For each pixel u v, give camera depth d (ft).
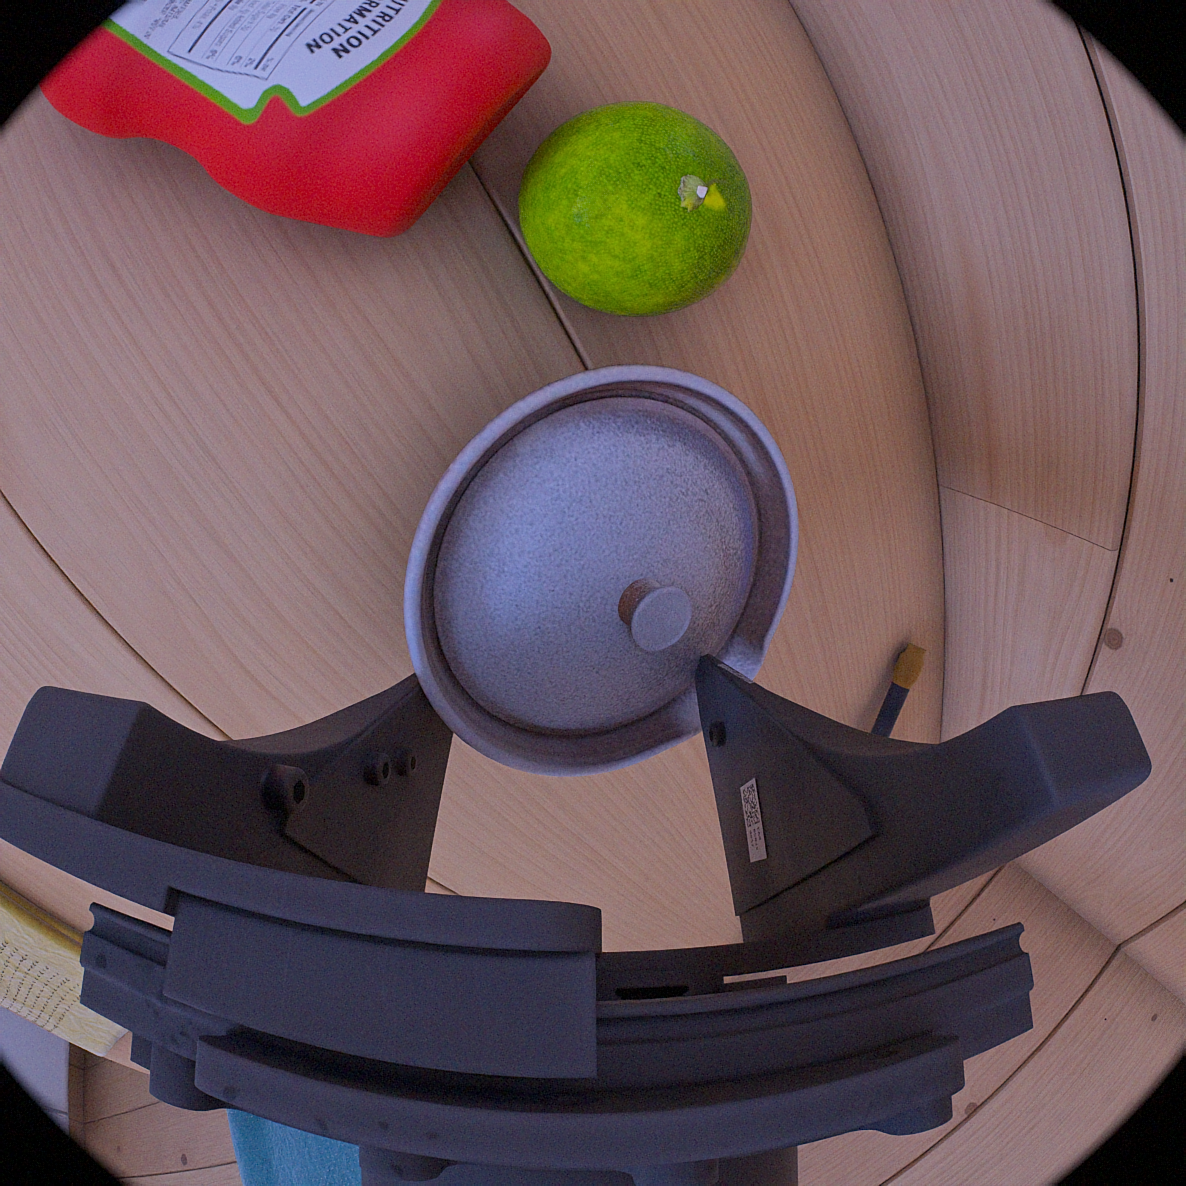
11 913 0.358
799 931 0.258
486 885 0.741
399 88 0.214
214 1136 1.396
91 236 0.253
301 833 0.202
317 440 0.427
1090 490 0.553
